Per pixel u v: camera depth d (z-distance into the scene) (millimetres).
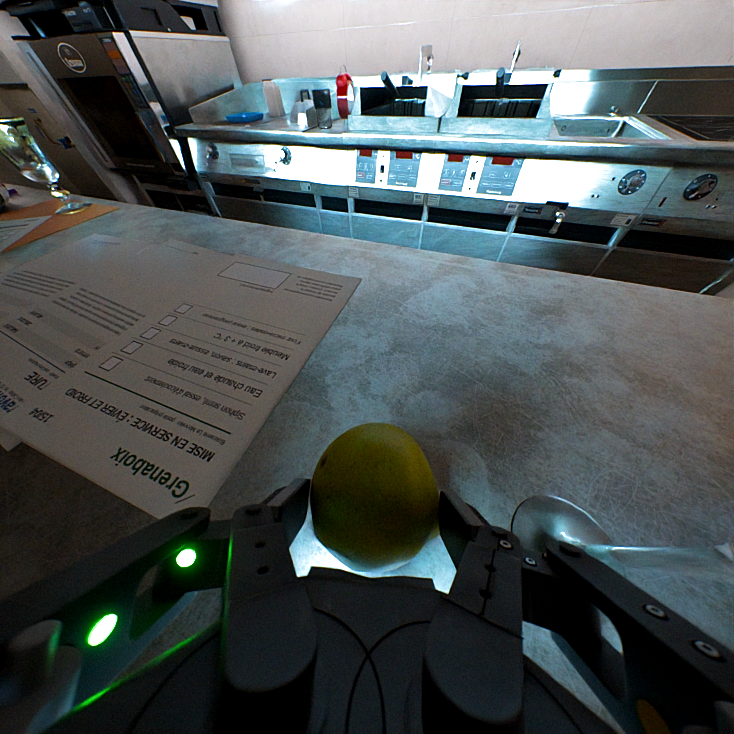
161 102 1181
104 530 146
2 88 2388
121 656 52
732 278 883
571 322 248
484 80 1041
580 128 1105
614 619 51
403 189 1051
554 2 1014
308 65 1441
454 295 282
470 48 1180
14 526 148
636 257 942
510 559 56
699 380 200
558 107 1129
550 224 988
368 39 1279
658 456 164
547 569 68
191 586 68
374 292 290
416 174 1007
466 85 812
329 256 347
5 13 1197
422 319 257
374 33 1256
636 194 817
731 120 913
